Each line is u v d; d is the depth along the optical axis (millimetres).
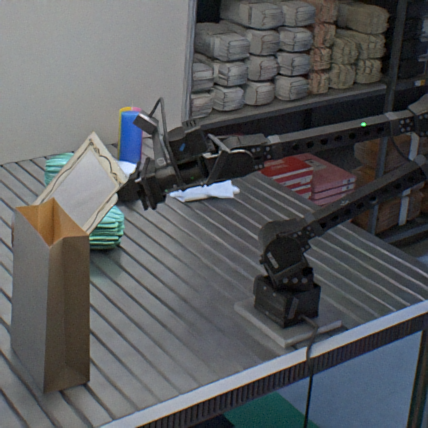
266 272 1762
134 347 1642
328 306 1805
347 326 1737
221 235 2086
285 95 3164
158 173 1633
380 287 1893
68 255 1458
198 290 1843
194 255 2001
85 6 2439
